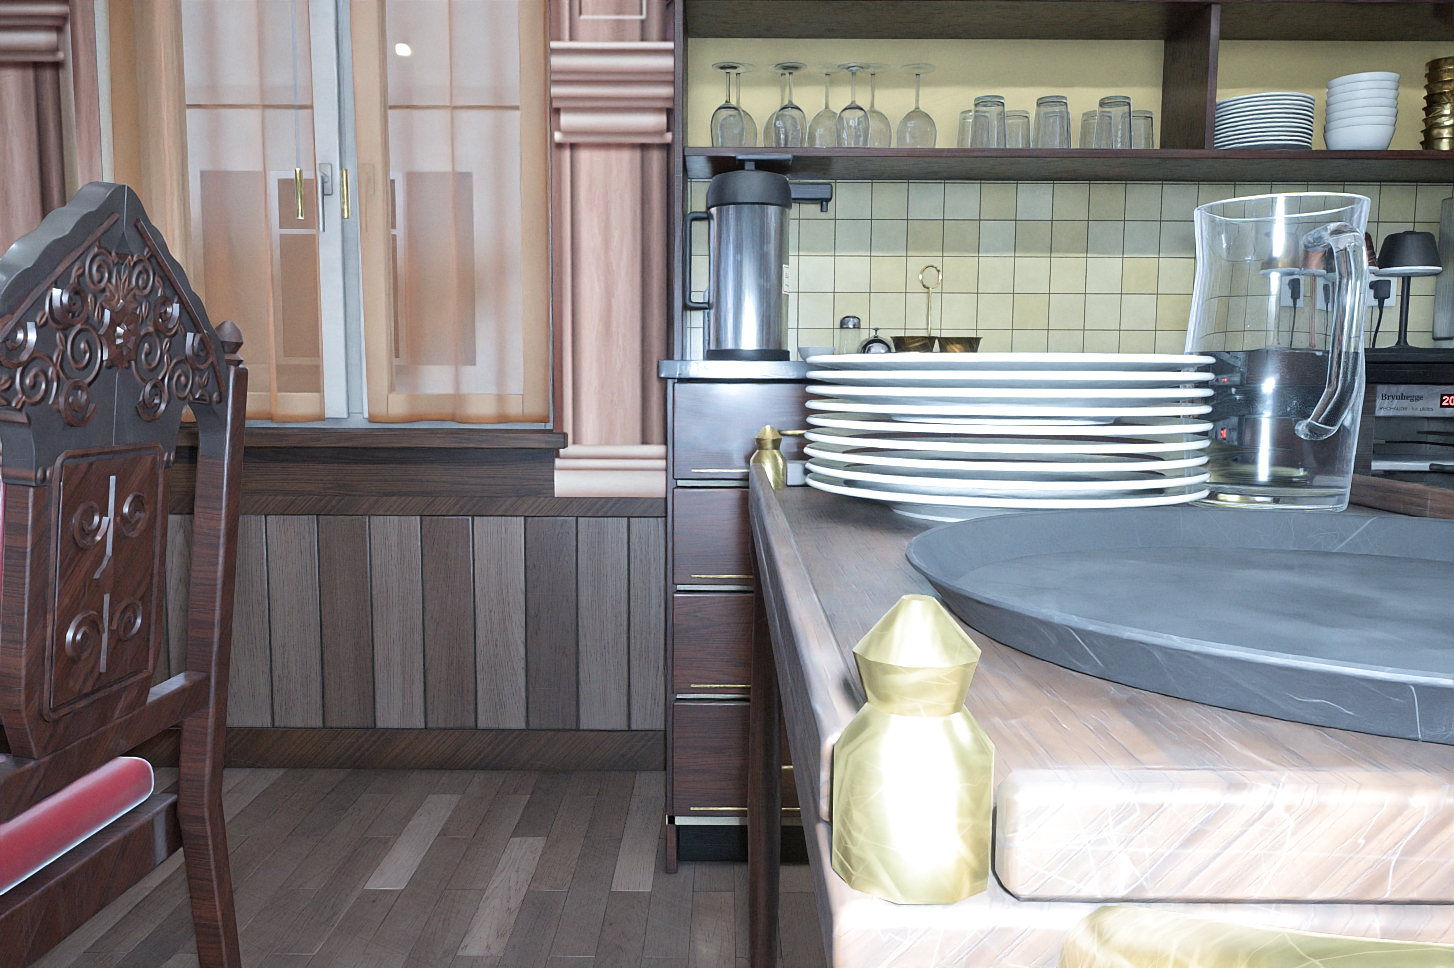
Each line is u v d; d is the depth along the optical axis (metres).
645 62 2.251
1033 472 0.850
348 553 2.359
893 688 0.193
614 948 1.655
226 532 1.110
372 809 2.180
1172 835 0.187
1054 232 2.246
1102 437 1.804
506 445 2.291
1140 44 2.208
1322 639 0.370
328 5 2.367
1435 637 0.374
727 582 1.832
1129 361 0.618
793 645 0.308
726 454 1.810
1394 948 0.116
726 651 1.844
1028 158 2.019
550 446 2.291
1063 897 0.190
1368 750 0.271
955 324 2.267
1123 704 0.308
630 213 2.283
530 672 2.383
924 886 0.190
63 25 2.250
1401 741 0.278
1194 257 2.250
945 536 0.502
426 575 2.362
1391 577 0.488
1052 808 0.187
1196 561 0.528
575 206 2.282
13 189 2.285
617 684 2.385
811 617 0.318
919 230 2.247
